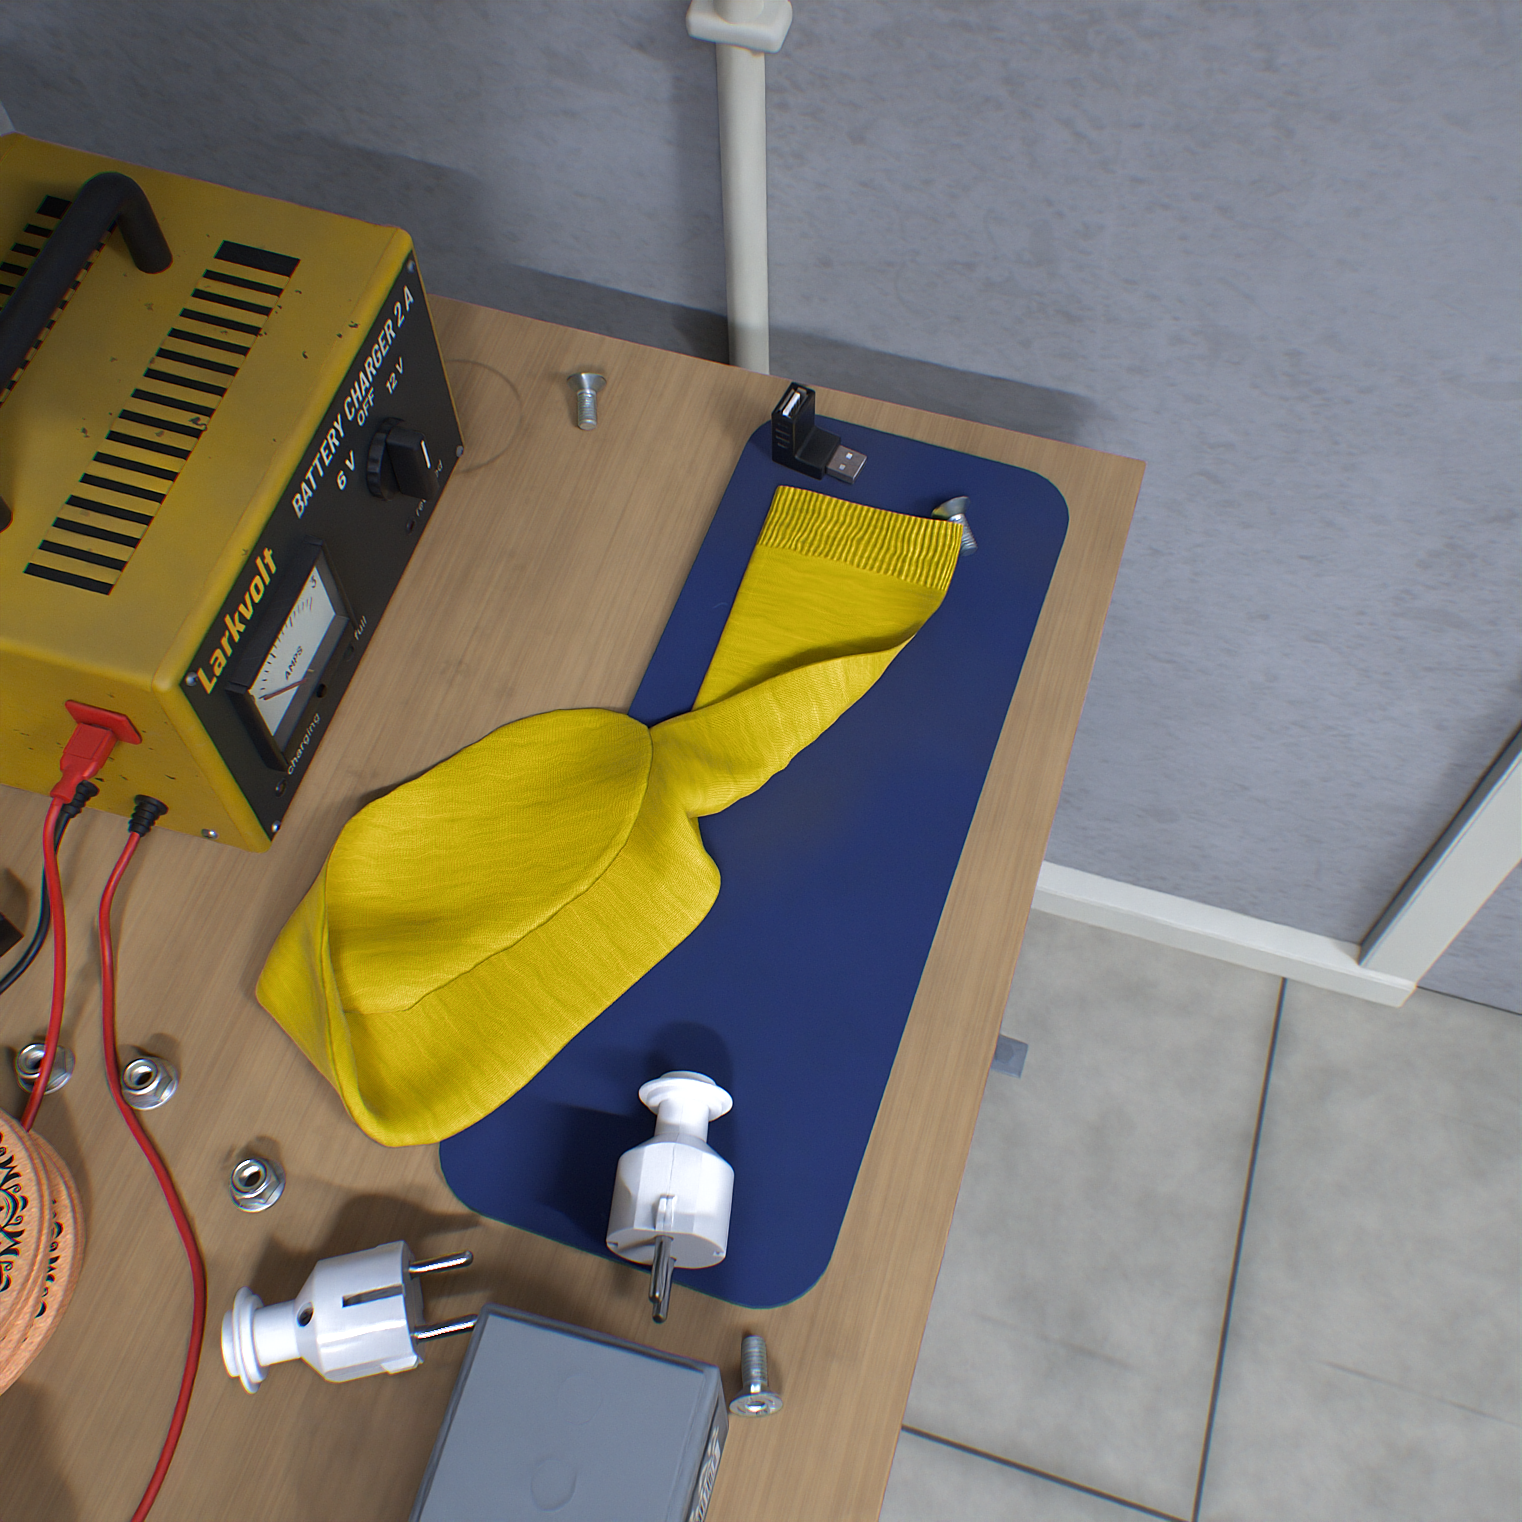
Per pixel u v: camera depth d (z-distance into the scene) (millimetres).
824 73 764
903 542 690
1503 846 1084
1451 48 673
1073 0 700
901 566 686
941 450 715
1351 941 1284
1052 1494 1152
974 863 633
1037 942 1330
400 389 636
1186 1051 1289
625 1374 462
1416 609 949
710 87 789
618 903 620
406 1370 554
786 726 642
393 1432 546
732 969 610
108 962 614
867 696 661
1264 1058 1286
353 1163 585
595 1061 595
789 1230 568
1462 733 1031
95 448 571
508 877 626
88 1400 552
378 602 665
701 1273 562
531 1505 448
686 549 699
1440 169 717
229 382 582
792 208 834
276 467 567
